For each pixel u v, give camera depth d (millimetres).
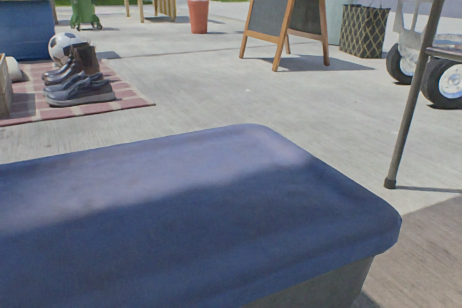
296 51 3001
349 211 443
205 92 1916
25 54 2584
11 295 321
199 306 314
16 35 2519
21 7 2472
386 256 790
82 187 486
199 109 1668
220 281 333
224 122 1519
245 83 2083
